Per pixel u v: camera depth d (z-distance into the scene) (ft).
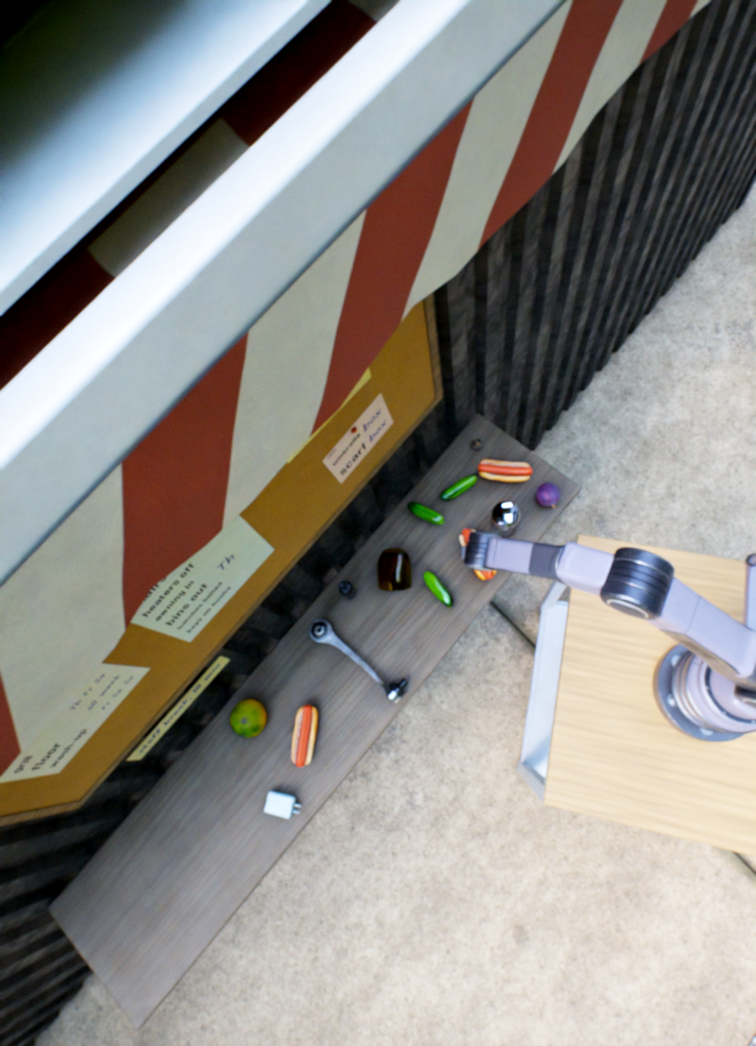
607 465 8.309
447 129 1.532
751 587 4.021
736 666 3.089
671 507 8.031
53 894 4.669
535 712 7.074
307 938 7.164
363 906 7.181
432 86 1.410
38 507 1.275
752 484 7.976
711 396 8.392
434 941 6.984
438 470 5.288
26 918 4.690
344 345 1.779
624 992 6.611
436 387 4.131
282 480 3.294
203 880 4.600
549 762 4.466
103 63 1.219
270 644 5.149
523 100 1.714
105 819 4.522
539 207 3.827
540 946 6.833
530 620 7.858
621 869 6.940
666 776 4.338
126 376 1.241
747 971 6.519
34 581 1.389
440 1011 6.785
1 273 1.095
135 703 3.578
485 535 3.553
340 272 1.555
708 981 6.540
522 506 5.097
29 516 1.271
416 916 7.079
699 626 2.954
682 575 4.715
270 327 1.474
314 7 1.216
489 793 7.345
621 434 8.408
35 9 1.296
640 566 2.816
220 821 4.704
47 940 5.308
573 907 6.897
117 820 4.727
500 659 7.770
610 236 5.469
